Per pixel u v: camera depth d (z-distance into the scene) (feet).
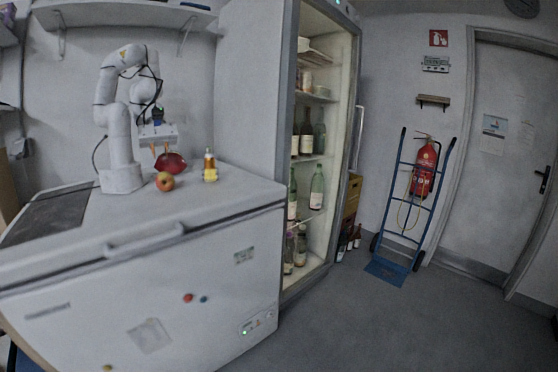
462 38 2.845
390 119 4.861
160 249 1.375
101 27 1.591
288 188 2.567
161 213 1.383
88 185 1.786
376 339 2.975
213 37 2.940
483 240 3.952
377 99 4.963
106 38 1.730
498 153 3.351
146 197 1.634
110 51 1.867
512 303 2.887
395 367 2.374
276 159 2.422
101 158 2.320
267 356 2.709
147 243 1.118
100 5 1.129
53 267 0.726
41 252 0.676
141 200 1.564
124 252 1.006
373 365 2.482
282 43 1.969
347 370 2.452
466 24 2.608
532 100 2.312
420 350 2.582
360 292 4.163
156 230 1.279
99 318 1.010
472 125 3.722
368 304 3.813
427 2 3.028
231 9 2.415
